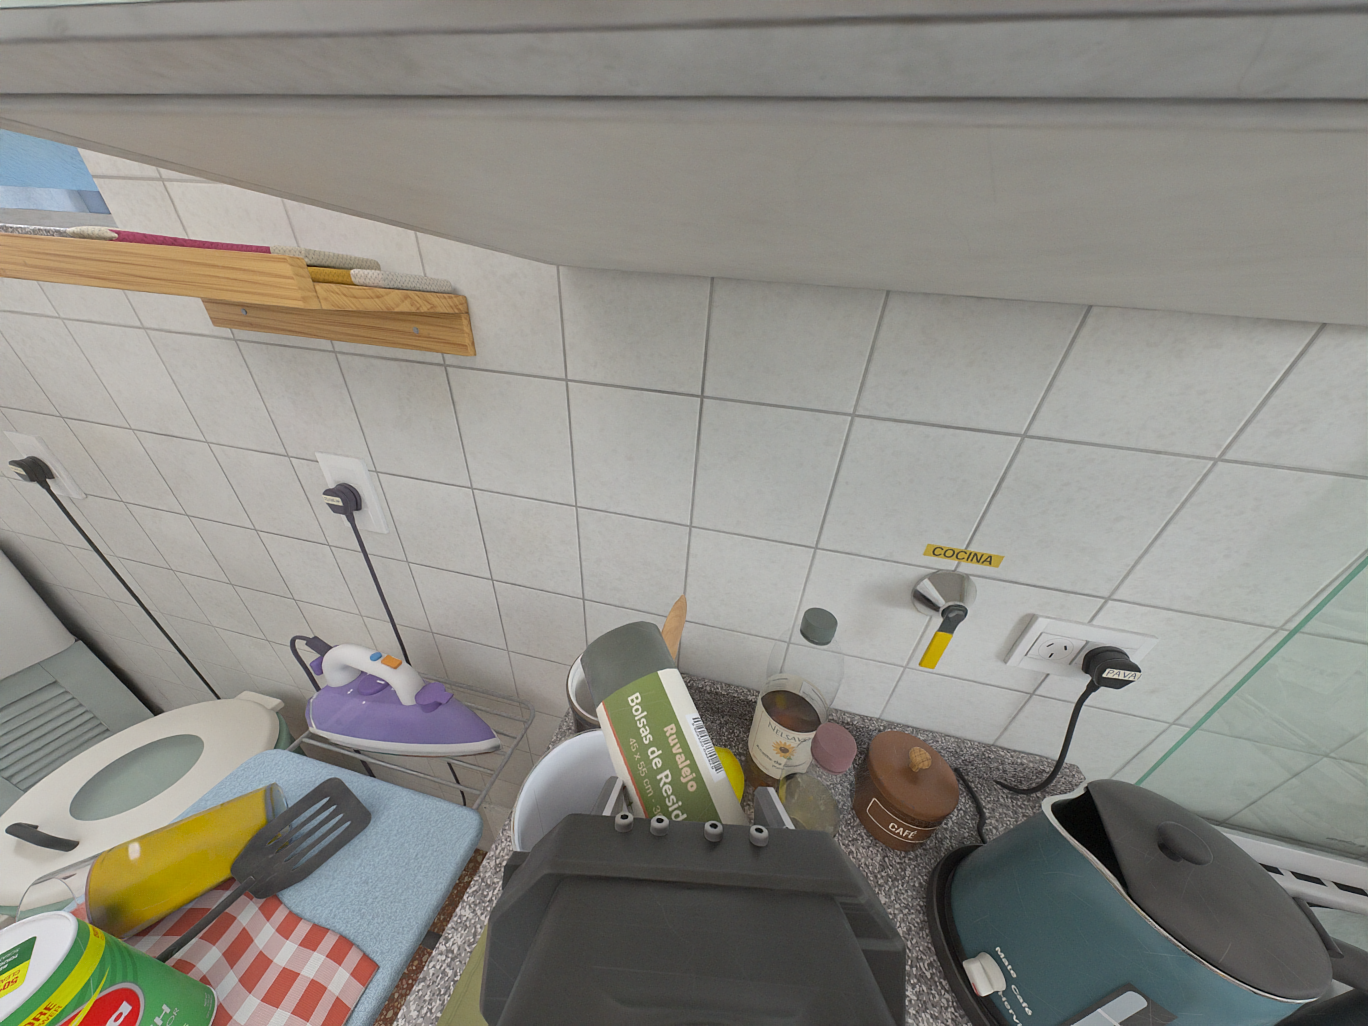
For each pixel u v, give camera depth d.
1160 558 0.370
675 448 0.422
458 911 0.376
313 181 0.130
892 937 0.107
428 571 0.605
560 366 0.407
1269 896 0.251
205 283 0.269
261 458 0.566
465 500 0.521
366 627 0.716
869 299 0.324
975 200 0.092
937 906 0.390
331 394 0.486
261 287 0.262
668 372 0.386
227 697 1.009
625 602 0.547
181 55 0.064
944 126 0.061
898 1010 0.105
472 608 0.625
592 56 0.055
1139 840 0.275
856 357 0.345
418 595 0.639
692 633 0.547
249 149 0.102
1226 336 0.288
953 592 0.409
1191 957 0.233
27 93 0.088
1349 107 0.052
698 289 0.347
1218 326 0.287
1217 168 0.066
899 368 0.342
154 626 0.904
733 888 0.108
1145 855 0.267
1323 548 0.338
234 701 0.829
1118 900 0.258
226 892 0.404
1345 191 0.071
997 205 0.094
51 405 0.610
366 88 0.070
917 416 0.357
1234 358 0.293
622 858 0.113
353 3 0.053
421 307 0.346
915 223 0.115
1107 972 0.264
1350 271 0.125
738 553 0.468
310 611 0.731
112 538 0.759
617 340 0.382
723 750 0.471
